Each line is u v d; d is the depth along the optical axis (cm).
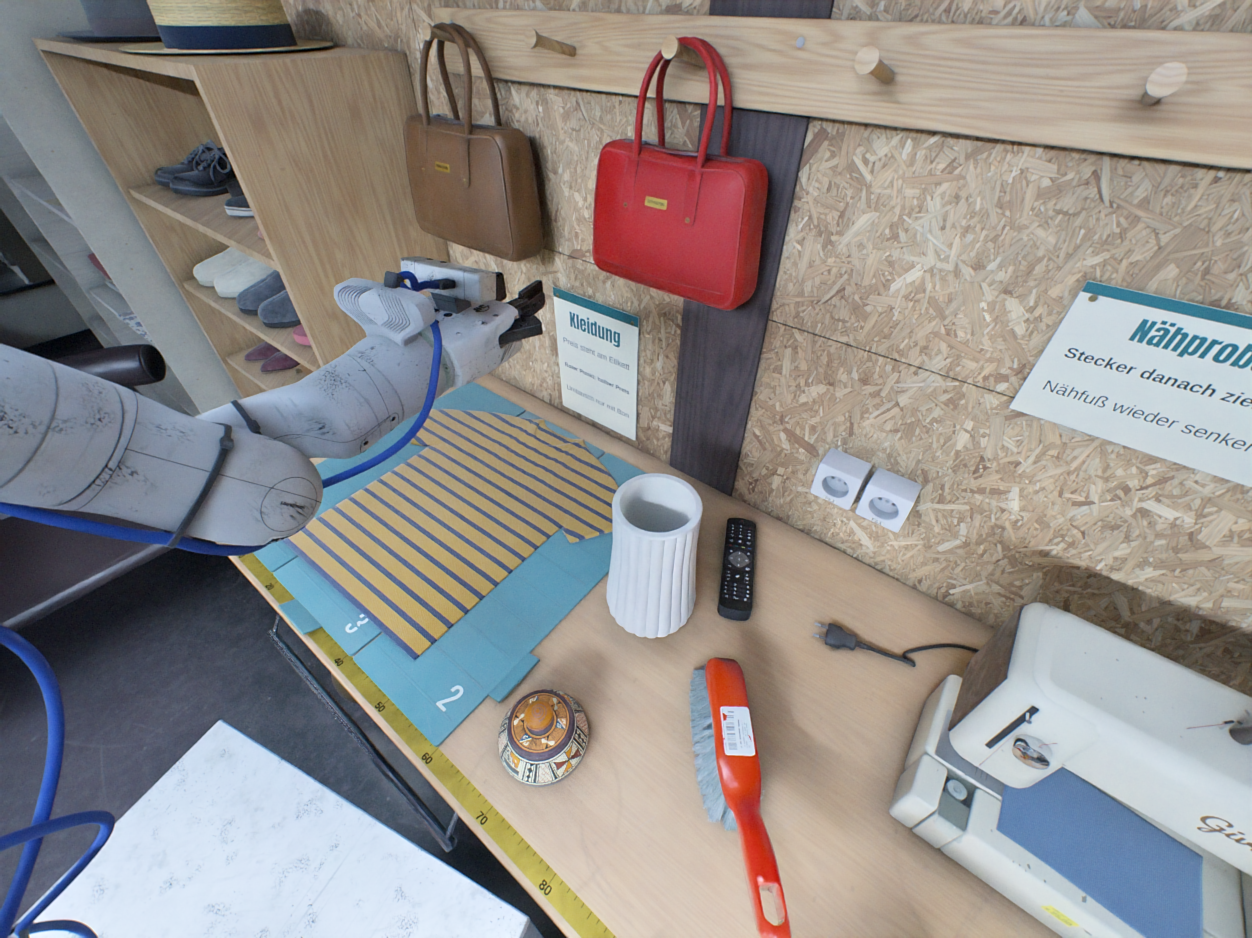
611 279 87.7
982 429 63.6
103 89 114.9
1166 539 57.7
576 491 96.1
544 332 106.3
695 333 82.1
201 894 52.5
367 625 75.7
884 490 71.5
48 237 169.7
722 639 75.3
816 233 63.5
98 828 130.4
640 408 100.4
